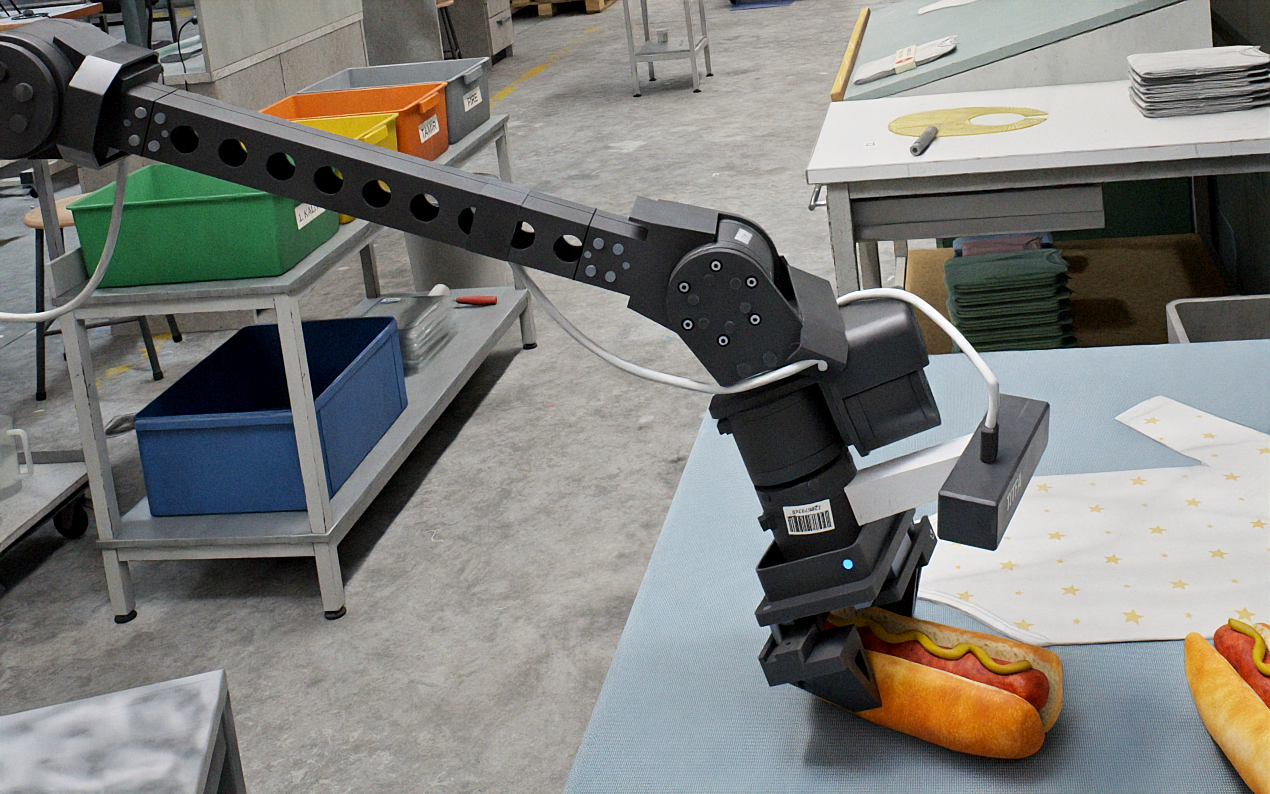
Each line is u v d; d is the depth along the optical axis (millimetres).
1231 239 3614
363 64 5200
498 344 3919
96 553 2979
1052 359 1252
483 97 3710
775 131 6027
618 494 2982
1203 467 1033
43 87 756
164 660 2552
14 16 6532
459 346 3466
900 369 771
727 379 772
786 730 797
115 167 4261
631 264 782
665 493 2963
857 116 2602
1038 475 1051
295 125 806
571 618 2541
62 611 2761
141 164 4247
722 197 5118
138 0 6812
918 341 770
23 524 2813
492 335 3533
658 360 3679
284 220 2598
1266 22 2772
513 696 2333
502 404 3511
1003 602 892
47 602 2801
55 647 2635
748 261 762
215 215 2570
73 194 6317
